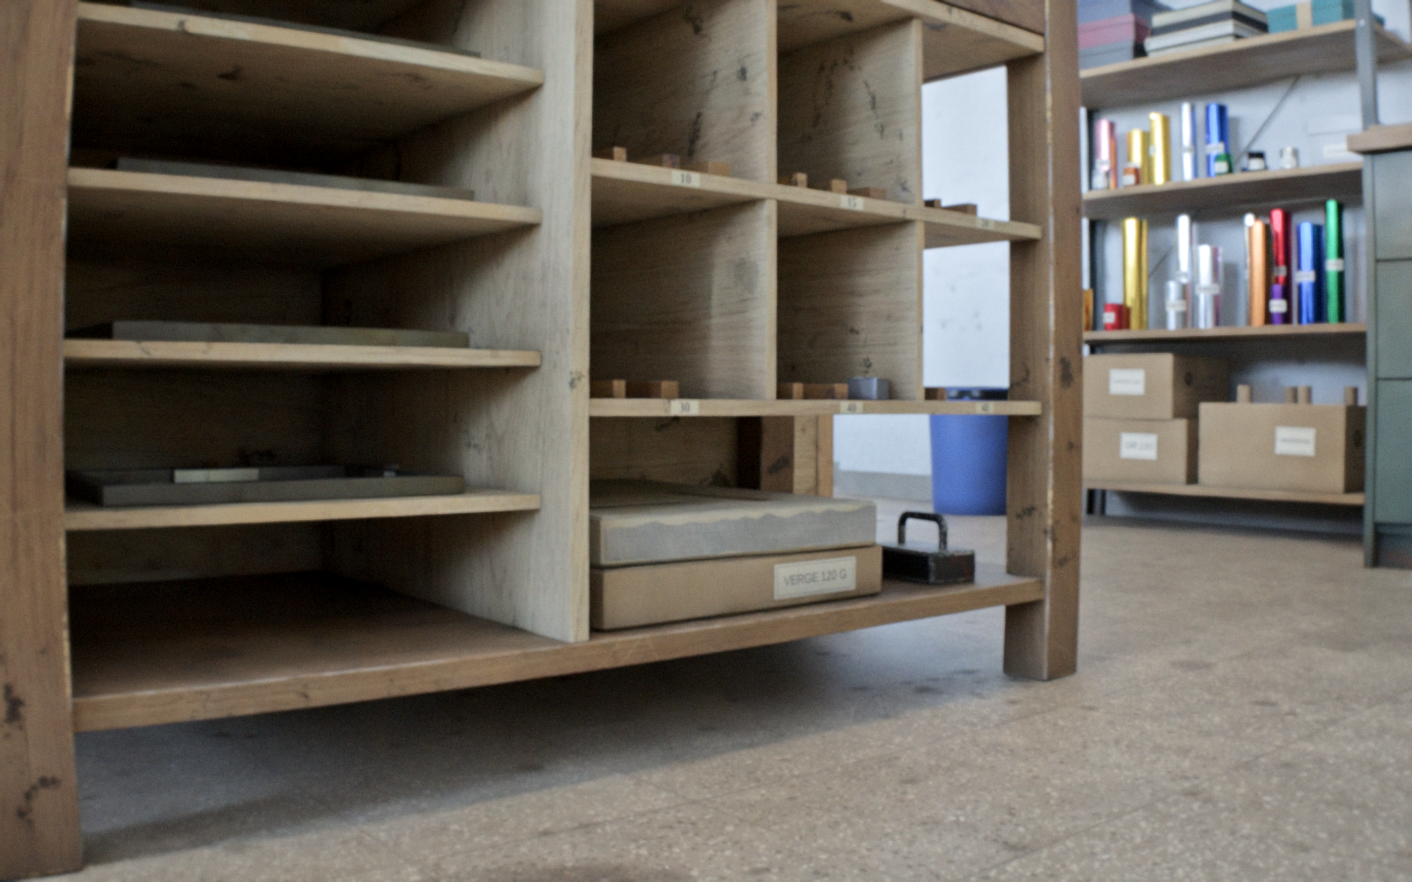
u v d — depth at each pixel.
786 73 1.451
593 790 1.030
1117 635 1.709
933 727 1.234
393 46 0.981
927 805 0.988
